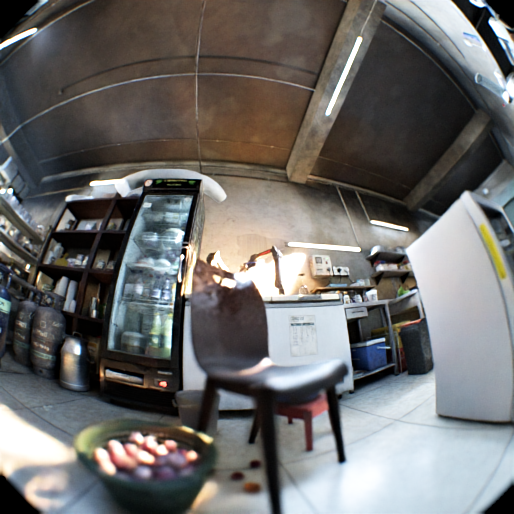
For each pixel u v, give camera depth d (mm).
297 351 1177
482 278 344
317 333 1263
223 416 944
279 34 1186
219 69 1595
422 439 296
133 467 180
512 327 188
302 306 1340
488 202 388
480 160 2137
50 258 1308
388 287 2432
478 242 362
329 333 1277
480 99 843
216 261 1565
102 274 1411
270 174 3040
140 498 101
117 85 1395
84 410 498
